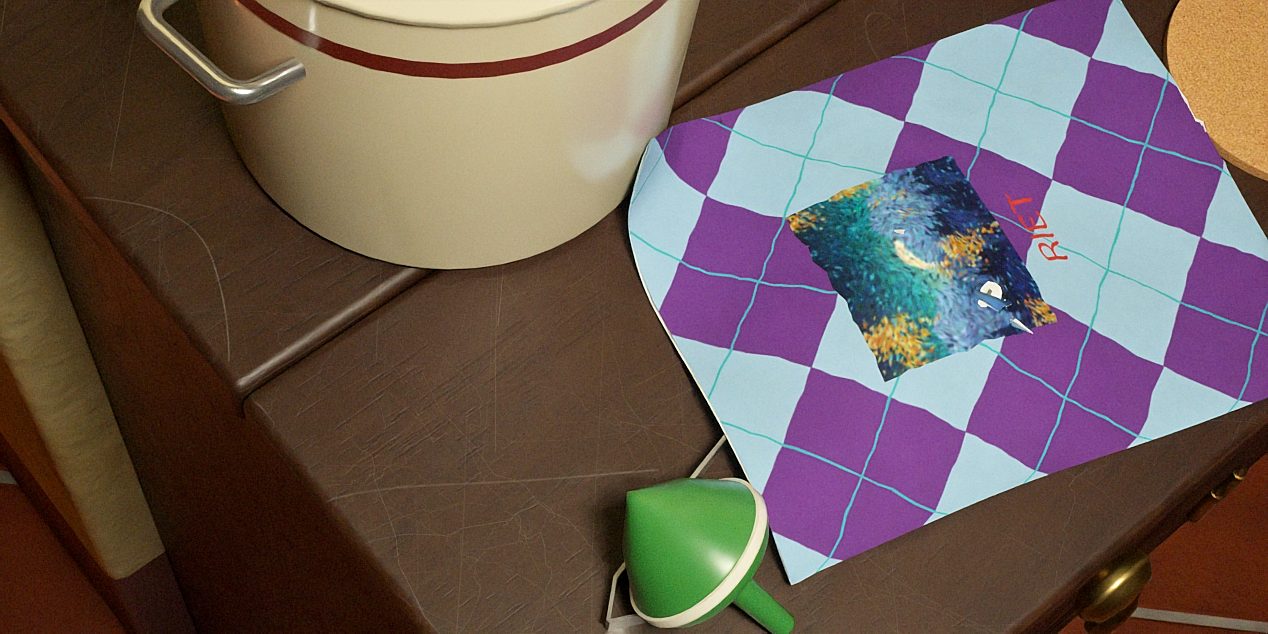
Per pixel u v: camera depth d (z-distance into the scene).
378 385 0.638
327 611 0.882
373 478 0.624
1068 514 0.640
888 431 0.631
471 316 0.652
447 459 0.629
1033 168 0.694
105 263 0.825
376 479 0.624
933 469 0.633
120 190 0.661
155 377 0.898
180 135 0.672
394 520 0.619
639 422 0.641
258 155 0.637
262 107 0.598
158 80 0.681
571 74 0.557
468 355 0.646
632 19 0.549
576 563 0.618
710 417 0.644
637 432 0.639
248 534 0.947
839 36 0.715
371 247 0.646
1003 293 0.652
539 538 0.620
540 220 0.636
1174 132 0.704
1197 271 0.683
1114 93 0.712
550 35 0.532
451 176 0.594
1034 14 0.725
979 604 0.624
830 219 0.667
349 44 0.533
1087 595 0.721
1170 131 0.704
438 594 0.609
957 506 0.635
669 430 0.641
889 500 0.627
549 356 0.648
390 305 0.652
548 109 0.570
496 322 0.652
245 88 0.539
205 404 0.825
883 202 0.669
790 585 0.621
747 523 0.577
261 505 0.860
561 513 0.625
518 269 0.661
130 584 1.340
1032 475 0.642
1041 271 0.666
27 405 1.063
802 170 0.684
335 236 0.649
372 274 0.656
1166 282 0.680
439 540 0.617
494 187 0.604
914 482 0.631
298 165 0.616
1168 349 0.667
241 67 0.587
